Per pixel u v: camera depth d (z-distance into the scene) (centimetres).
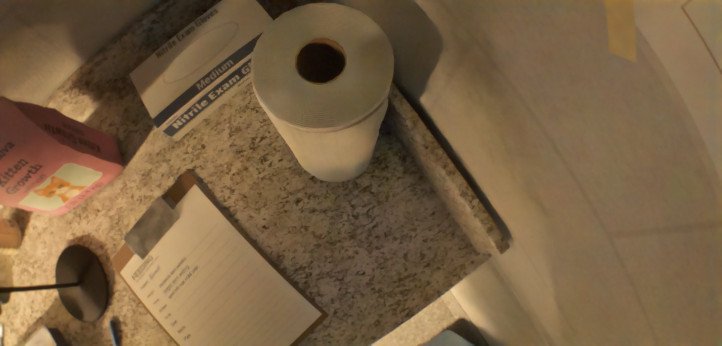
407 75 48.3
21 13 33.6
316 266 55.5
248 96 60.6
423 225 56.8
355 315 54.0
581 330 40.9
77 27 44.8
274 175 58.1
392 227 56.7
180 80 53.3
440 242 56.3
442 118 46.6
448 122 45.7
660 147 17.0
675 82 13.6
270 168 58.3
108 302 53.1
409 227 56.8
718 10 8.9
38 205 46.5
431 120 50.4
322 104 31.1
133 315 52.9
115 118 59.8
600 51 18.0
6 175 35.6
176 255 54.9
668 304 21.2
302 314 53.5
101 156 50.7
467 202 47.6
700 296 17.0
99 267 53.4
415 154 55.1
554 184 31.2
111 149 55.4
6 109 29.9
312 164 45.9
